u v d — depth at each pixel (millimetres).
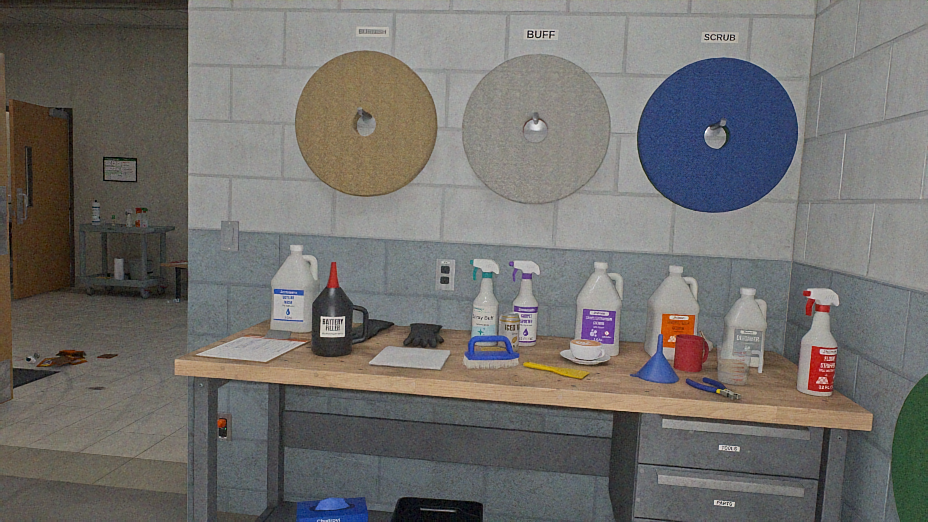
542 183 2178
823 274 1937
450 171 2291
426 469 2406
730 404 1602
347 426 2352
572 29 2196
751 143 2087
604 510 2340
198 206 2415
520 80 2155
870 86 1719
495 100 2171
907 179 1520
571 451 2262
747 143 2089
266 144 2361
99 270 8247
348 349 1899
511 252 2292
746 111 2080
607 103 2205
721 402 1604
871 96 1711
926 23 1480
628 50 2181
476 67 2246
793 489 1609
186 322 6461
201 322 2457
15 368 4603
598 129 2140
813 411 1580
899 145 1562
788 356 2166
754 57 2136
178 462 3186
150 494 2844
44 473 3001
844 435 1625
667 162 2124
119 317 6554
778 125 2073
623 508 1870
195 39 2356
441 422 2382
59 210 7990
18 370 4558
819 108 2038
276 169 2366
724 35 2139
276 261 2399
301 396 2437
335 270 1892
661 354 1789
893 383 1530
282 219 2381
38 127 7497
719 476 1653
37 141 7489
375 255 2352
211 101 2371
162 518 2644
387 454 2344
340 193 2346
